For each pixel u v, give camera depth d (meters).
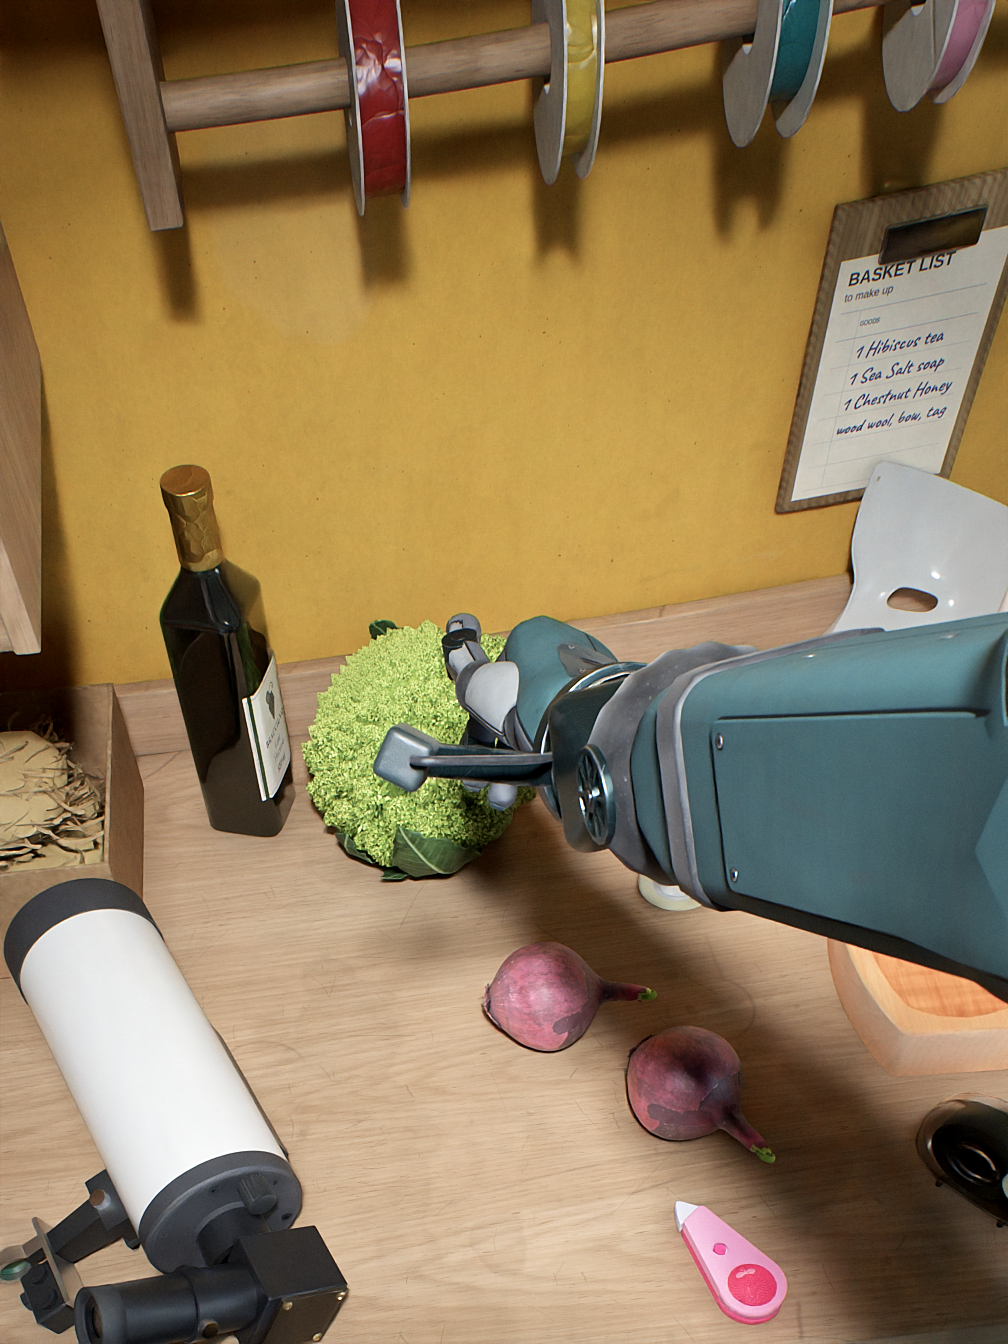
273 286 0.884
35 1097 0.935
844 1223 0.833
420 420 0.958
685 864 0.386
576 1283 0.823
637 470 1.006
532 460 0.990
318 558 1.027
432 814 0.948
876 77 0.848
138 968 0.865
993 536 1.034
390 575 1.045
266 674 0.972
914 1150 0.859
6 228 0.847
